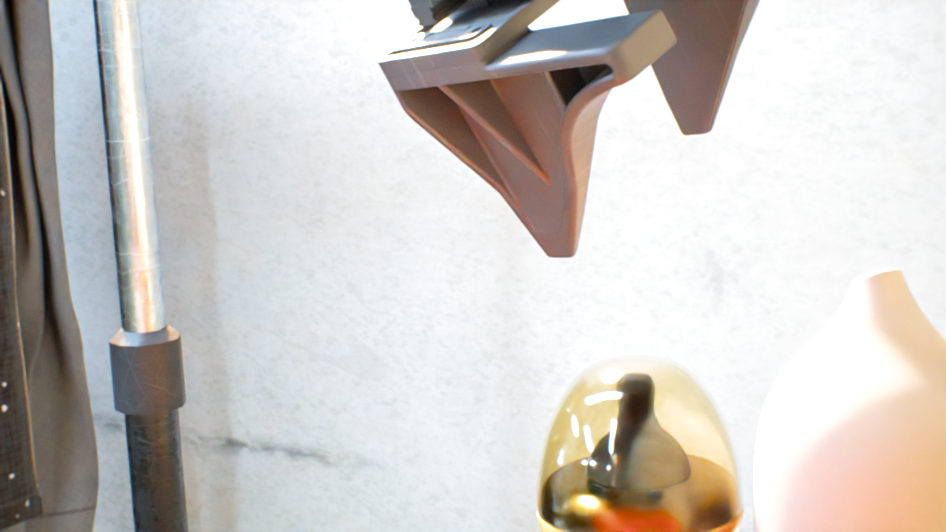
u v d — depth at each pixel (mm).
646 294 1079
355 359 1234
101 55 851
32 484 1148
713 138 1032
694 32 555
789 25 990
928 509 576
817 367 599
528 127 510
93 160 1362
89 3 1333
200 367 1331
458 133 526
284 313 1268
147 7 1296
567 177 505
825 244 1001
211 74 1269
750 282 1034
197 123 1286
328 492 1273
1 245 1113
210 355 1322
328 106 1207
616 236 1085
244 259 1282
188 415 1349
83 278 1394
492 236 1142
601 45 440
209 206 1294
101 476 1424
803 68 989
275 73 1231
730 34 544
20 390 1135
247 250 1279
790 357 1027
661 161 1056
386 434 1229
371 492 1248
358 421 1243
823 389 591
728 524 633
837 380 590
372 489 1247
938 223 958
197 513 1362
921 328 597
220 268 1299
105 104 855
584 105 460
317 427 1268
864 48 965
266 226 1263
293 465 1290
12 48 1221
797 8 985
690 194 1048
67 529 1280
